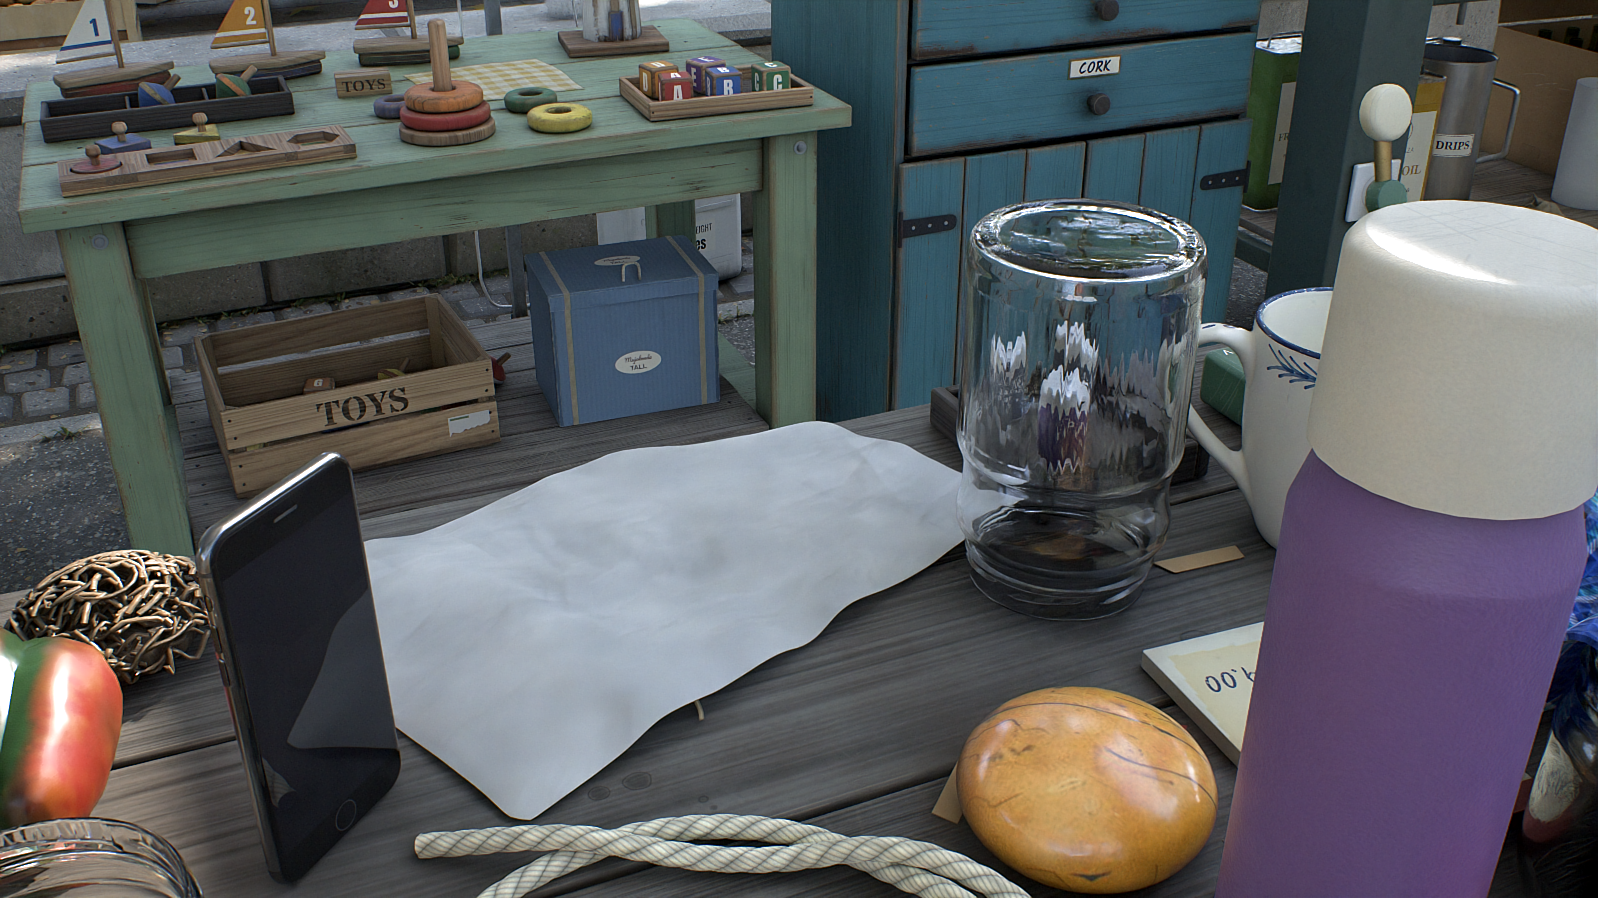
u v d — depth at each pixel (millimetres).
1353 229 343
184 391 2222
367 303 3059
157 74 2015
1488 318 308
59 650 497
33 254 2803
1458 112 2613
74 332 2897
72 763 469
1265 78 2669
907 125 1994
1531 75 2980
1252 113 2718
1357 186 2092
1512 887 488
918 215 2024
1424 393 321
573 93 1971
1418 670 346
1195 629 623
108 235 1635
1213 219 2245
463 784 537
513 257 2847
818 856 489
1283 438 638
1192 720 569
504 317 2992
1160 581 656
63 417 2608
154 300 2930
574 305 2030
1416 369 321
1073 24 1996
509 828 495
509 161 1755
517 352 2345
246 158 1659
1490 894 486
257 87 1938
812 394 2121
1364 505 344
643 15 3207
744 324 2951
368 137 1790
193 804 526
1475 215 346
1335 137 2080
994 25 1946
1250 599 643
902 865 485
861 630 623
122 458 1748
